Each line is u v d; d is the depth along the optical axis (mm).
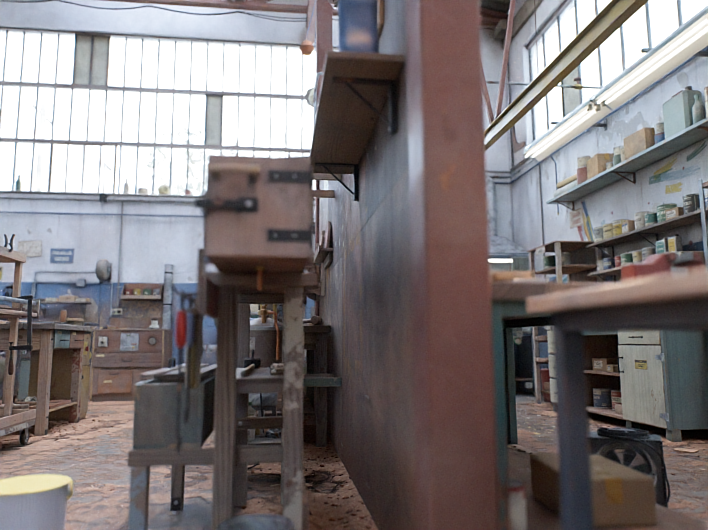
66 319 4956
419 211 1423
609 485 1626
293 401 1791
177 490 2437
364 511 2355
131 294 7574
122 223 7782
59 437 4353
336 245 3793
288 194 1518
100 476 3073
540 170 7605
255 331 2956
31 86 8162
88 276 7636
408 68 1565
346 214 3236
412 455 1596
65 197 7735
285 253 1496
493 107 8687
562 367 1181
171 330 7495
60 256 7622
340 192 3583
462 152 1404
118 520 2310
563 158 6991
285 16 8691
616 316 999
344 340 3261
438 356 1329
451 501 1289
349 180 3121
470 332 1346
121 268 7702
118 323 7564
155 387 1813
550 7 7376
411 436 1610
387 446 1959
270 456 1820
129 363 6949
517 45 8395
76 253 7656
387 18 2048
